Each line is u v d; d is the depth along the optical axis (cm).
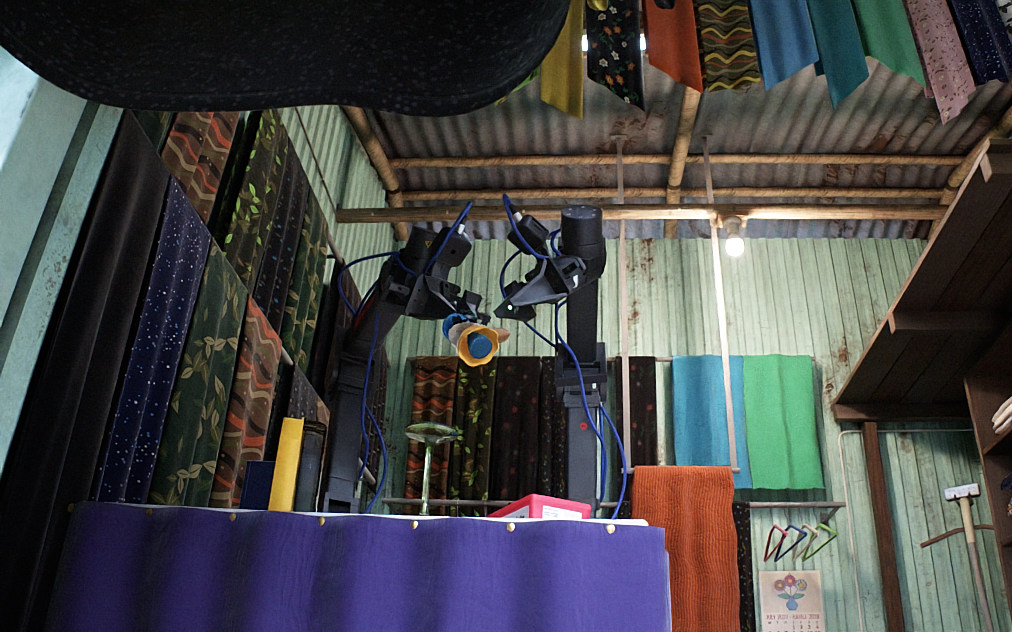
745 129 350.7
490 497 346.5
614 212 307.1
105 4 53.9
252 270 207.9
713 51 172.6
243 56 52.5
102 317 122.6
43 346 114.3
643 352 372.6
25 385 49.0
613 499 342.1
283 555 79.4
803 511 333.1
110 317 123.6
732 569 266.5
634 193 390.4
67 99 52.7
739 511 308.4
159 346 139.7
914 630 306.6
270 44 52.8
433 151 375.3
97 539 80.7
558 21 44.4
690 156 367.6
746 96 324.6
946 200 373.4
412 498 337.1
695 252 396.3
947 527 324.5
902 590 314.4
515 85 46.6
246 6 55.1
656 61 172.9
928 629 306.3
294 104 49.6
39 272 50.5
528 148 373.1
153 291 137.3
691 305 382.0
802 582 318.2
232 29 54.0
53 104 51.2
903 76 304.7
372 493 349.9
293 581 78.9
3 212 46.6
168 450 142.2
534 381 356.3
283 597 77.8
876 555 321.4
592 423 141.5
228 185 202.9
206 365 154.3
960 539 320.7
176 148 166.9
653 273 391.3
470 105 49.4
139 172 131.2
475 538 78.9
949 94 163.5
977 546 319.1
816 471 327.3
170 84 51.5
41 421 106.6
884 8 177.6
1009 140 202.3
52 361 110.2
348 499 137.5
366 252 360.0
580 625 74.4
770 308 377.8
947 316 274.1
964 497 301.2
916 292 265.7
